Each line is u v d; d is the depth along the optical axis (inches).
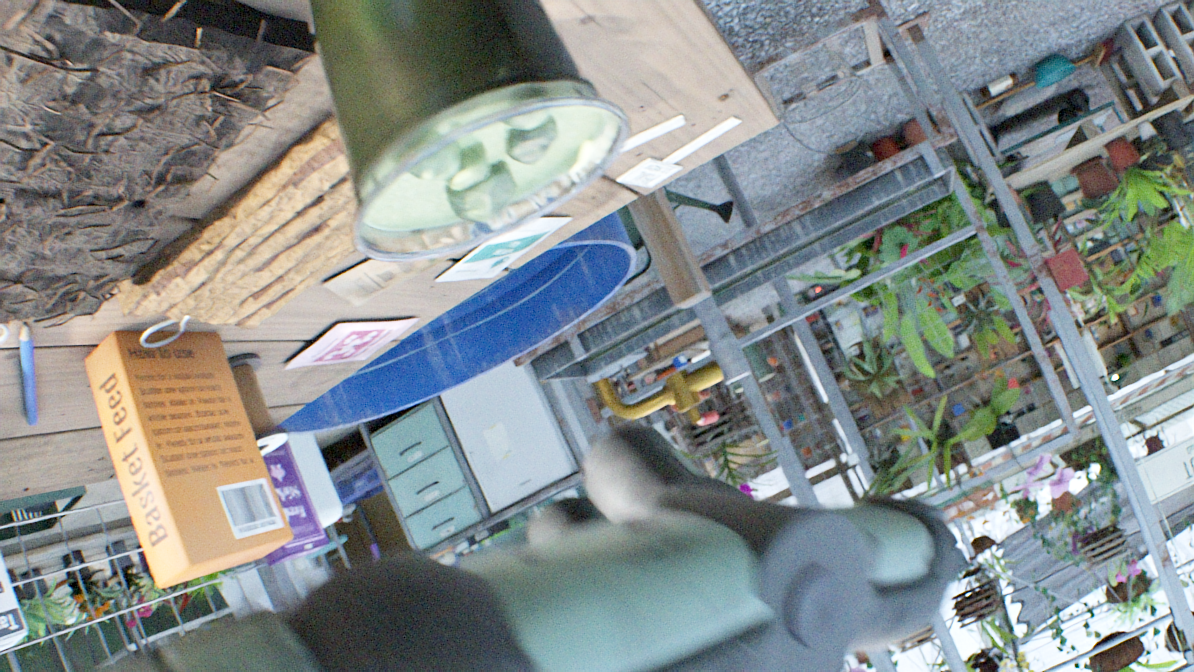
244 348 24.41
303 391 32.02
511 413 183.13
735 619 2.70
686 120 25.05
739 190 113.50
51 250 12.07
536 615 2.27
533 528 5.55
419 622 2.02
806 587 2.92
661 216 39.88
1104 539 113.55
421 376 55.61
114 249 13.48
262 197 15.86
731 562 2.73
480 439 185.27
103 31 8.42
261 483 21.56
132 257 14.25
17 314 12.96
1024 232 113.72
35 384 17.50
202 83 10.81
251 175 15.70
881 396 104.30
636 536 2.73
